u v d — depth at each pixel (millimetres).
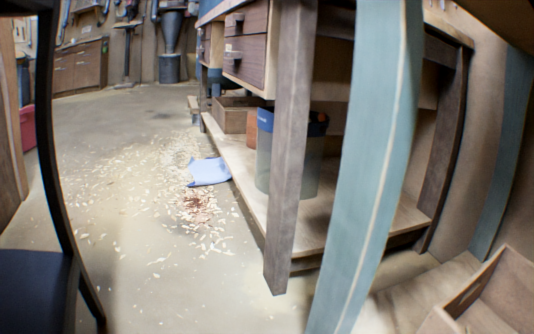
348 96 681
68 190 1126
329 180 1077
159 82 4251
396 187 333
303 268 758
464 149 745
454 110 719
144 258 817
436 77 748
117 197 1126
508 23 246
